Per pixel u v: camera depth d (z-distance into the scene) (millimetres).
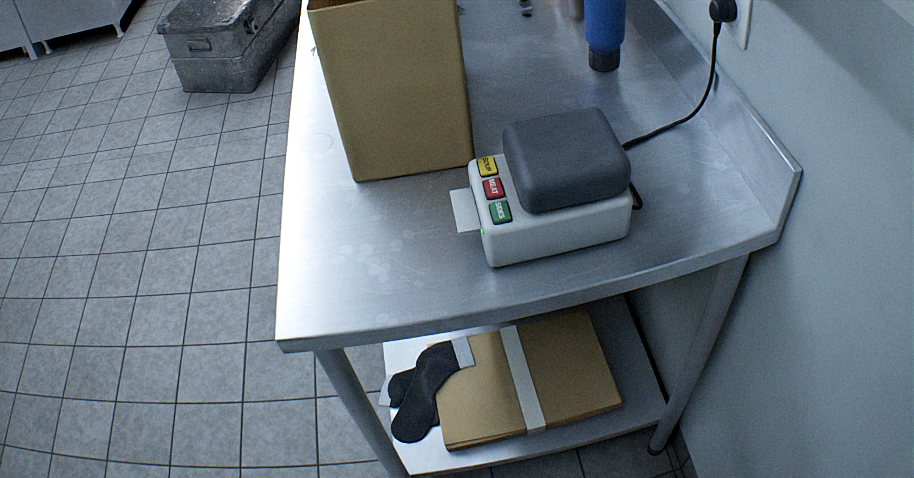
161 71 2939
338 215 835
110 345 1578
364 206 844
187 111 2612
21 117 2751
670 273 691
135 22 3476
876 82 487
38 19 3161
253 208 2062
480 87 1041
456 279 718
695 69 890
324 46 763
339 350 731
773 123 706
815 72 597
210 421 1361
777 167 675
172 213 2074
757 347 771
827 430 553
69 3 3144
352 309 697
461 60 793
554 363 1237
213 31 2502
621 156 677
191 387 1456
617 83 996
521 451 1095
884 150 481
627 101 954
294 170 924
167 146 2414
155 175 2263
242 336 1607
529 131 736
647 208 764
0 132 2654
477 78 1064
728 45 804
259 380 1476
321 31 752
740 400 822
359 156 859
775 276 720
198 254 1896
